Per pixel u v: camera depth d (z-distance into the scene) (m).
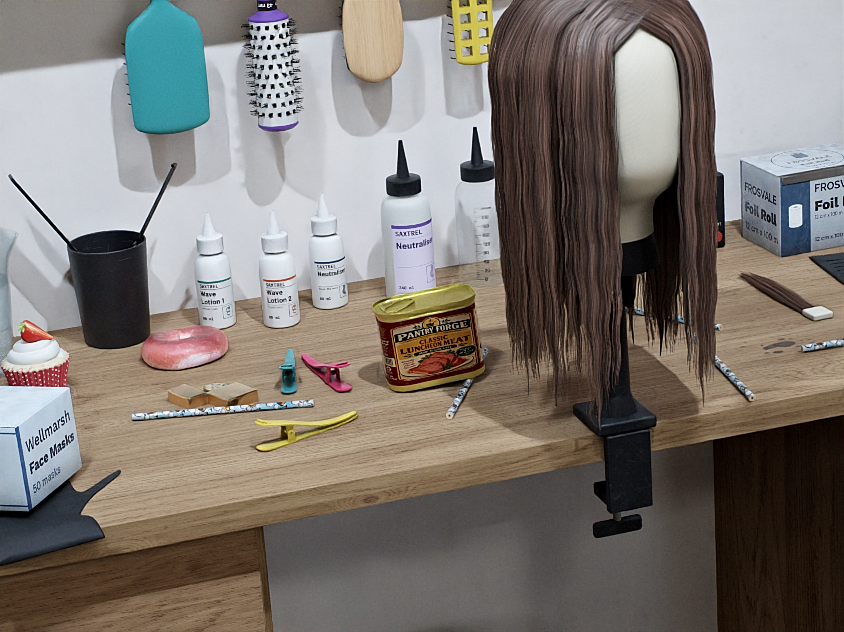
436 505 2.588
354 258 2.462
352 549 2.571
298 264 2.443
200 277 2.325
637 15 1.827
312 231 2.365
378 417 2.068
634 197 1.870
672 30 1.838
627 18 1.824
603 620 2.710
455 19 2.361
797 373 2.105
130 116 2.332
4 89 2.281
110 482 1.960
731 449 2.631
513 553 2.641
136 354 2.283
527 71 1.849
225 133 2.371
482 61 2.384
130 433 2.071
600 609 2.704
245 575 1.946
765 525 2.570
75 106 2.310
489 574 2.639
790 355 2.153
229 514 1.901
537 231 1.894
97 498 1.927
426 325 2.105
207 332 2.258
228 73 2.352
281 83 2.342
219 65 2.346
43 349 2.155
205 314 2.337
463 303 2.106
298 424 2.019
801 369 2.115
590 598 2.695
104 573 1.902
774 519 2.542
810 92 2.581
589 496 2.651
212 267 2.318
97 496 1.932
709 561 2.734
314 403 2.114
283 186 2.410
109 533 1.871
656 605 2.728
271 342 2.291
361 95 2.407
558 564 2.666
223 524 1.902
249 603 1.955
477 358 2.129
